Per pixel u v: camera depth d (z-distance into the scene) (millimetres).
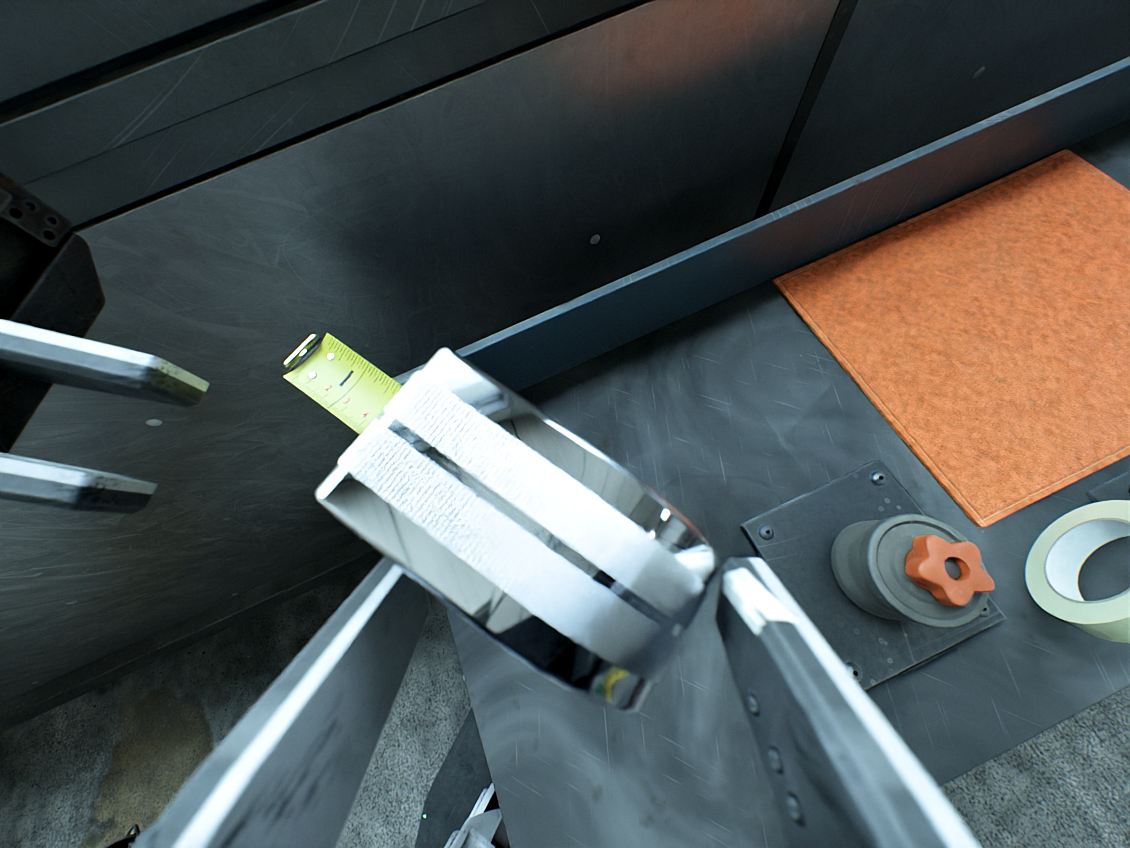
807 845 57
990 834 945
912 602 307
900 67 511
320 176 350
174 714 1254
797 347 496
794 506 418
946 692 357
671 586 75
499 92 351
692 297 494
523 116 376
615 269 626
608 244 571
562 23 325
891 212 514
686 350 513
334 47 280
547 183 447
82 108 256
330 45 278
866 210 484
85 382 109
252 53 266
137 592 923
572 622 66
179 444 564
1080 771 967
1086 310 466
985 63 567
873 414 455
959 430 433
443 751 1135
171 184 312
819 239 498
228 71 269
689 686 381
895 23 453
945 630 364
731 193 584
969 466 419
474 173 404
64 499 92
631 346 524
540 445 72
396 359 597
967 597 278
